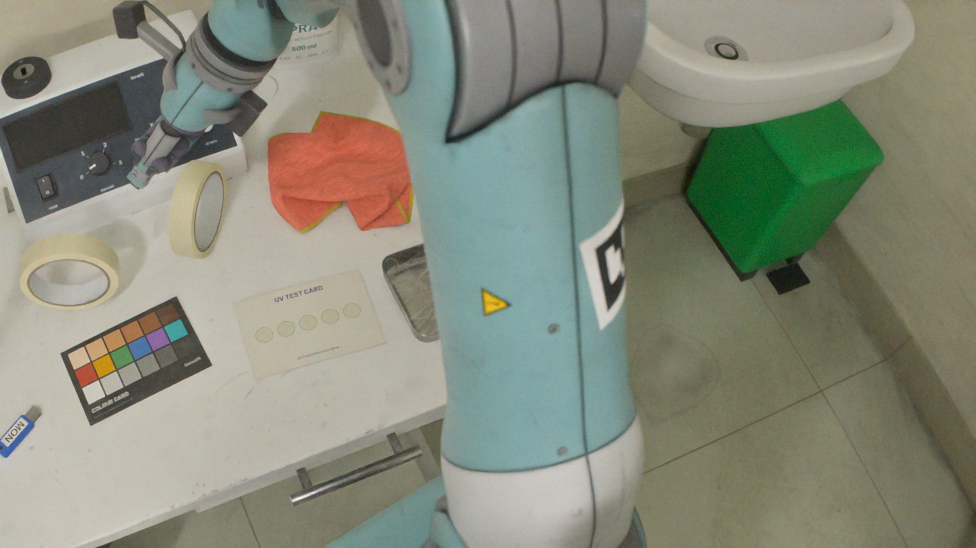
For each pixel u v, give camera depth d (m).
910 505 1.527
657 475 1.561
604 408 0.337
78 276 0.843
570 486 0.348
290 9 0.449
